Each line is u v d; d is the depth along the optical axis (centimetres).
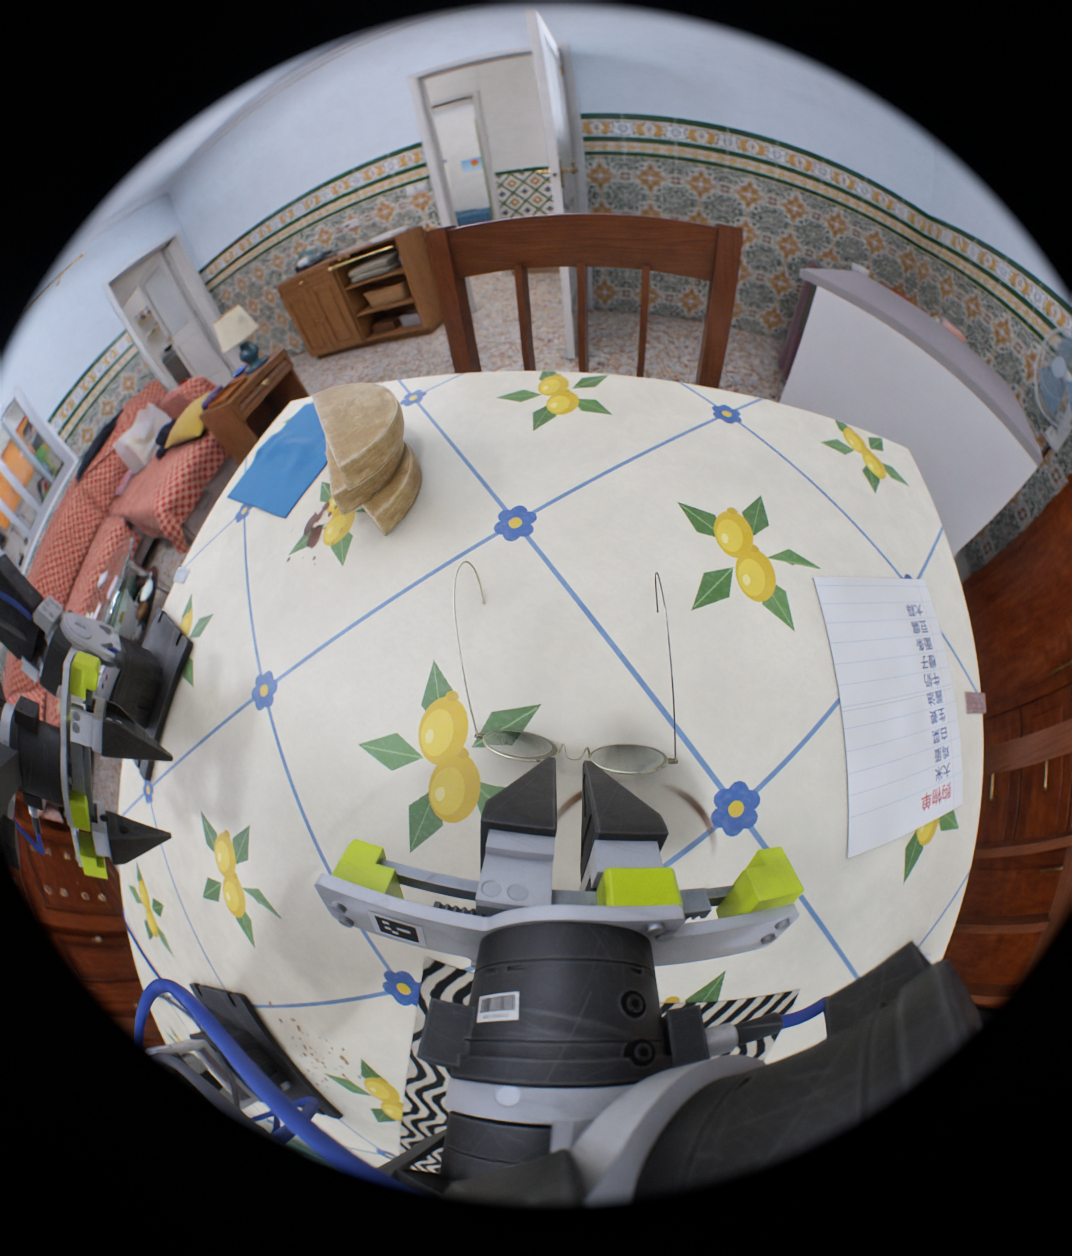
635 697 22.2
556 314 198.4
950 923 8.9
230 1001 9.7
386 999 13.6
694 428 31.9
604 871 9.3
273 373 118.6
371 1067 9.6
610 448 31.3
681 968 14.2
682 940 7.9
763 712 20.8
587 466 30.5
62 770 5.6
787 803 18.0
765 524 26.6
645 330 40.5
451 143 230.6
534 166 150.6
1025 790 29.9
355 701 23.5
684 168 91.6
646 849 10.7
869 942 11.6
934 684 18.9
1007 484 28.7
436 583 26.9
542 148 132.8
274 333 218.1
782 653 22.2
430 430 35.1
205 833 18.8
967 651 19.4
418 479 30.6
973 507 39.1
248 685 24.6
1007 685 50.4
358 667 24.5
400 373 181.6
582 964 6.1
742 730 20.5
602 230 29.9
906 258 74.8
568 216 28.6
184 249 90.8
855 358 45.6
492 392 37.0
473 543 28.1
